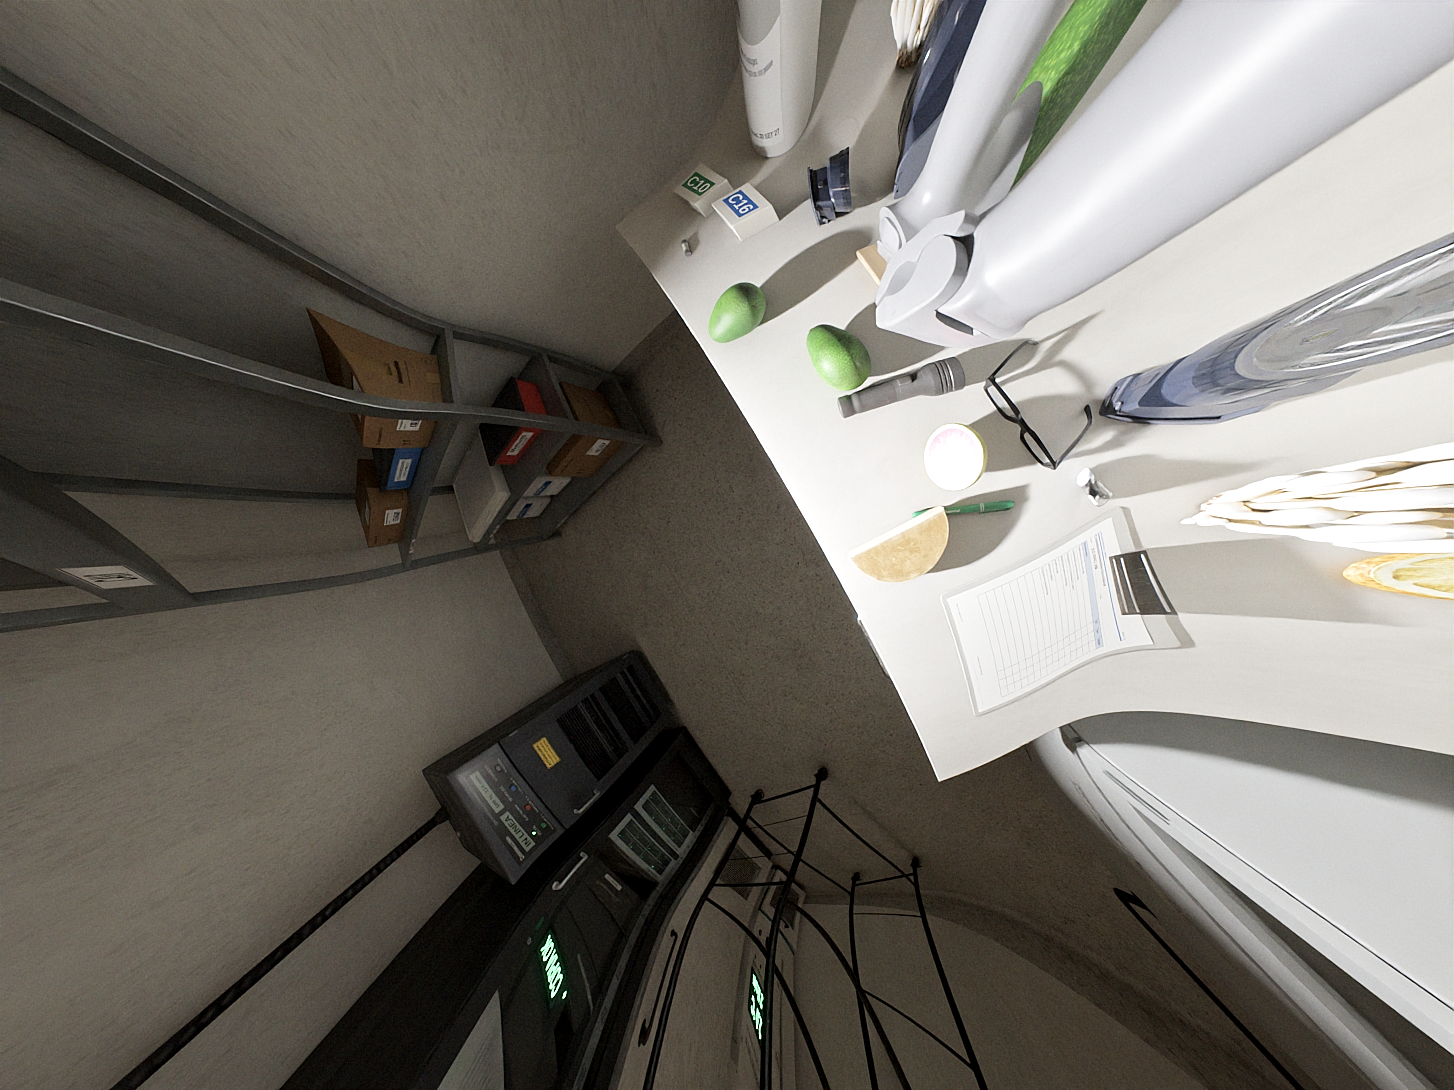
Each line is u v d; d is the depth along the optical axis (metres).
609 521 1.722
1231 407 0.231
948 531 0.359
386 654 1.084
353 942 0.823
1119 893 0.611
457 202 0.486
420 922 0.878
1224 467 0.249
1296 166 0.229
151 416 0.609
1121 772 0.360
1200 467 0.253
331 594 1.006
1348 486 0.217
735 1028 1.051
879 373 0.387
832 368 0.352
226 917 0.766
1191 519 0.254
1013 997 1.123
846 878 1.618
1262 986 0.437
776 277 0.406
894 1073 1.133
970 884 1.282
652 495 1.588
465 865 0.961
